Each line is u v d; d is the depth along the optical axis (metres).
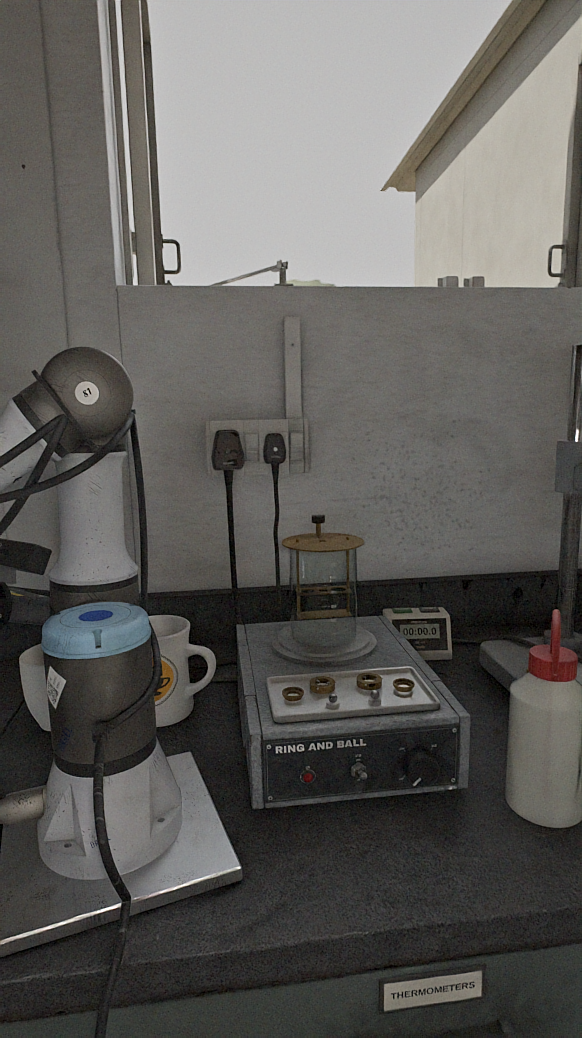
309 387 1.002
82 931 0.464
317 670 0.704
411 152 3.776
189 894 0.492
